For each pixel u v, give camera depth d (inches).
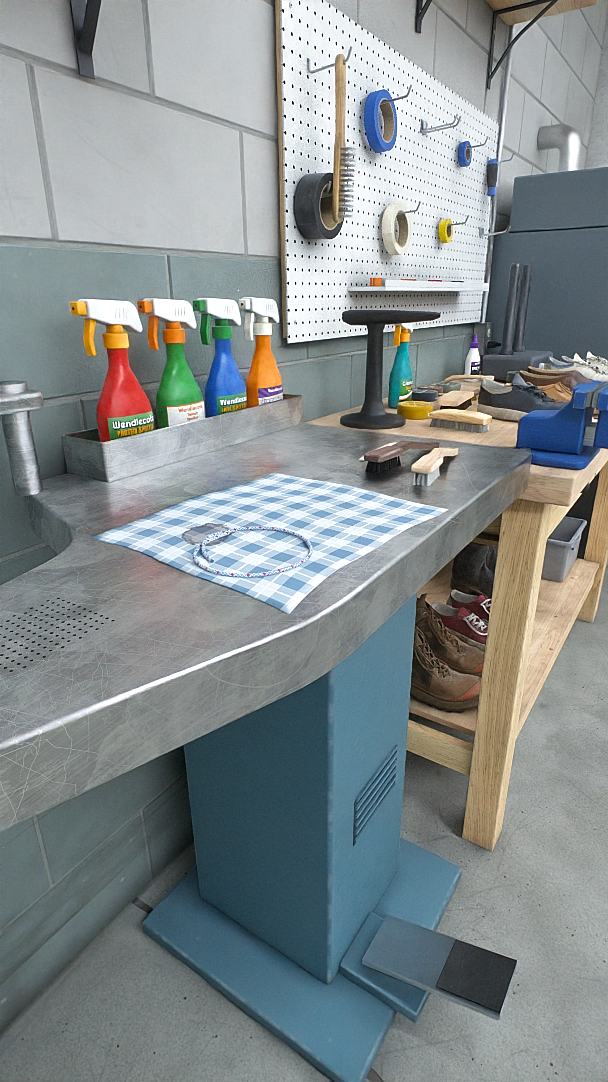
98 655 16.31
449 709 54.72
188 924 45.37
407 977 38.62
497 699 46.97
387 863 46.43
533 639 66.44
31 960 40.55
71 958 43.74
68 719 13.94
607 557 86.77
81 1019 40.51
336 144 43.93
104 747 14.74
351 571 21.12
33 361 32.00
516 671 45.25
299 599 18.96
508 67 75.33
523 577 42.52
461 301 77.59
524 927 46.09
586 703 71.22
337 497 28.83
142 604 19.00
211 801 41.79
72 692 14.78
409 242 59.26
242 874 42.63
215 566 21.54
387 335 65.01
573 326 81.70
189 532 24.73
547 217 79.27
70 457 32.65
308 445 39.08
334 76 46.58
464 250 74.98
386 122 52.75
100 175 32.99
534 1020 40.18
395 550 22.82
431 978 38.14
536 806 56.97
